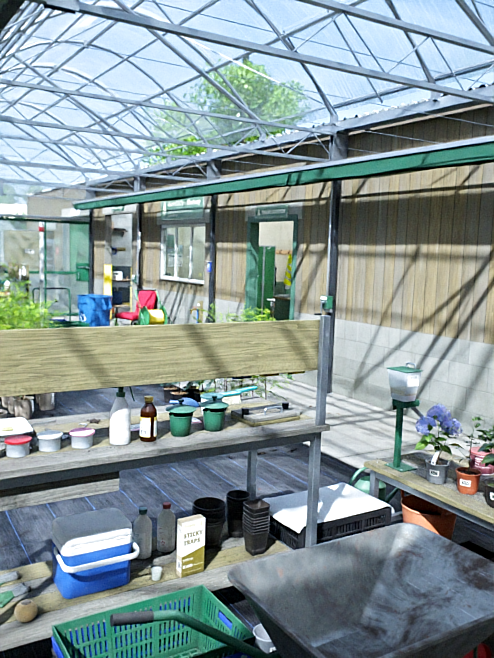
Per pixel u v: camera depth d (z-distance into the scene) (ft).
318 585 7.499
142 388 25.305
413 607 7.475
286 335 9.629
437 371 21.138
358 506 11.597
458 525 13.376
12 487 7.777
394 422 21.437
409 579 7.789
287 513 11.146
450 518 11.998
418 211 21.625
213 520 10.533
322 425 10.050
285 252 48.257
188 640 8.410
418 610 7.413
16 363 7.640
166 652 8.245
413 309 21.948
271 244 47.612
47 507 13.586
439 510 12.800
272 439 9.706
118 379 8.326
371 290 23.685
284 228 48.046
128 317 38.709
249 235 30.698
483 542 12.624
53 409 21.659
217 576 9.773
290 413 10.231
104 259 48.189
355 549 7.904
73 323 34.188
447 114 20.694
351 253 24.562
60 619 8.537
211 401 9.535
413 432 20.301
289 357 9.704
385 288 23.064
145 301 40.137
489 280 19.317
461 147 17.825
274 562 7.323
